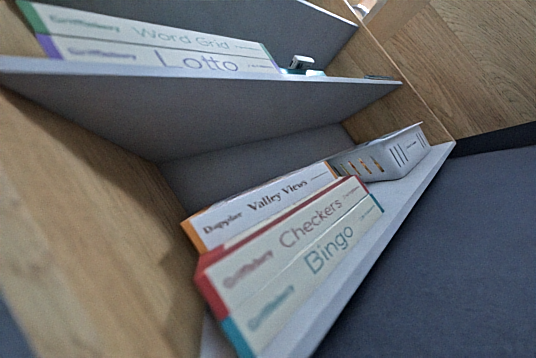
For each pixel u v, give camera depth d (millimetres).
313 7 370
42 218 73
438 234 236
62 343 61
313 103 342
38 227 70
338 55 584
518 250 171
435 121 467
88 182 116
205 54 172
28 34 168
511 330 118
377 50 487
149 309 97
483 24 373
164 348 90
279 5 336
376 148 309
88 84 116
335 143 657
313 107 369
